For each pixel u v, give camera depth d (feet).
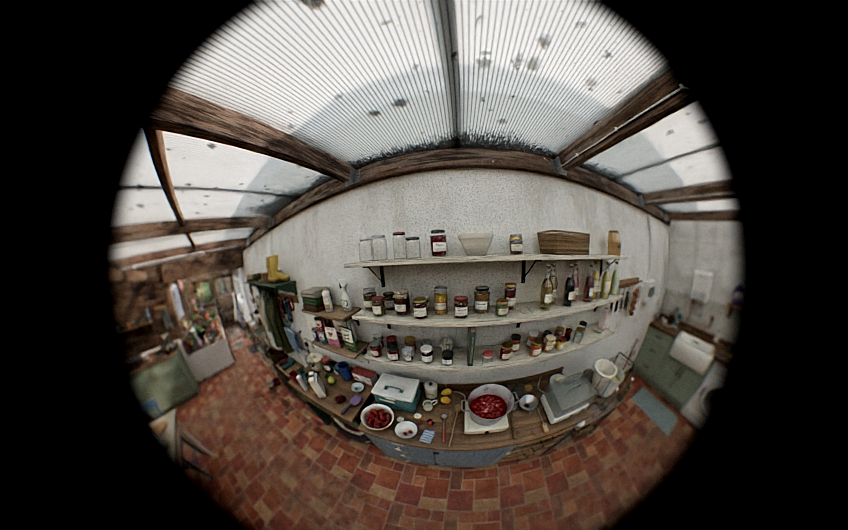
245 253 5.058
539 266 2.412
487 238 1.986
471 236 1.989
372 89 0.711
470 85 0.711
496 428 1.504
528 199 2.275
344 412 1.969
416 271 2.868
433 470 1.643
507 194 2.352
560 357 2.479
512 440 1.193
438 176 2.542
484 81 0.610
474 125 1.502
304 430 2.086
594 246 2.002
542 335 2.543
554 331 2.470
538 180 2.148
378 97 0.862
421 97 0.958
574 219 2.073
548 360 2.441
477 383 2.984
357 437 2.557
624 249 1.645
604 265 1.958
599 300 1.647
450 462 1.565
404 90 0.815
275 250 3.835
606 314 1.683
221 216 1.260
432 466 1.804
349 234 3.040
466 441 1.461
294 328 4.135
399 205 2.756
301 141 1.098
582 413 0.908
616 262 1.508
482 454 1.310
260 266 4.387
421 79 0.661
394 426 1.911
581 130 0.702
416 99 0.989
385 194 2.775
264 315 3.942
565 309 1.819
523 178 2.219
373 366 3.468
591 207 1.875
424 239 2.761
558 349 1.933
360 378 3.185
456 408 2.376
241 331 6.553
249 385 2.413
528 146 1.736
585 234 1.533
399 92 0.838
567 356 2.429
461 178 2.471
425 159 2.386
